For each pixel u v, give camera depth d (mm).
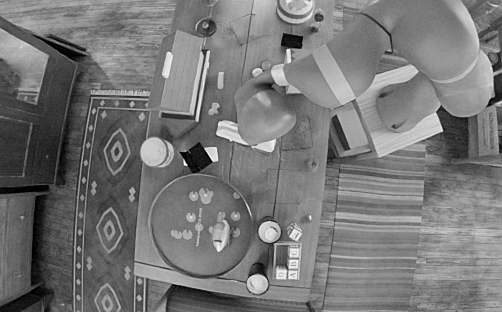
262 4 939
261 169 874
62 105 1569
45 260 1621
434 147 1598
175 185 875
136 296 1569
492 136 1277
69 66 1574
